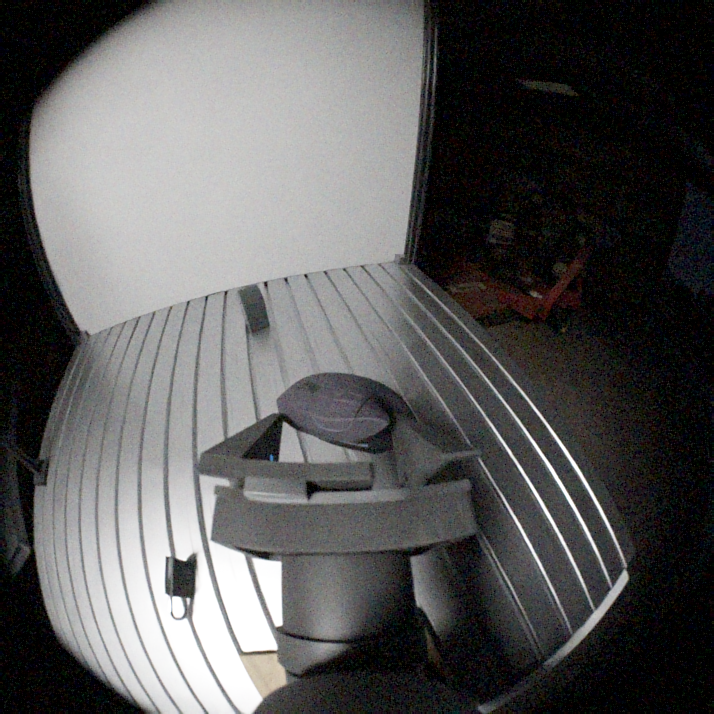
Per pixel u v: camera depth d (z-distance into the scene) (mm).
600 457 1078
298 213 549
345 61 294
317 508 81
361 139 459
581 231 1981
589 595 132
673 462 829
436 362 457
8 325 1655
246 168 427
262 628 158
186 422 344
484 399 400
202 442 325
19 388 391
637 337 2135
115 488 242
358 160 498
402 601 62
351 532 75
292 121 383
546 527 238
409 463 144
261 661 115
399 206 619
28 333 1775
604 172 2324
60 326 1866
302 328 528
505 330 1931
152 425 331
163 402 365
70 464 234
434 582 210
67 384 357
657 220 1711
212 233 498
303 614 56
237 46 189
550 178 3784
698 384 1461
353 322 527
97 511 206
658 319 2844
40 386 1181
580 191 3217
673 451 903
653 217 1777
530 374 1591
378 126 443
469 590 196
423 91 377
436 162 4275
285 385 424
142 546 197
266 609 185
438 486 90
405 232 683
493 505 274
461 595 200
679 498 560
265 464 87
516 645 117
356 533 75
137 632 89
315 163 474
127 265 438
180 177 374
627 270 1794
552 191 3934
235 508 76
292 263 636
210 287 588
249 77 267
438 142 3934
